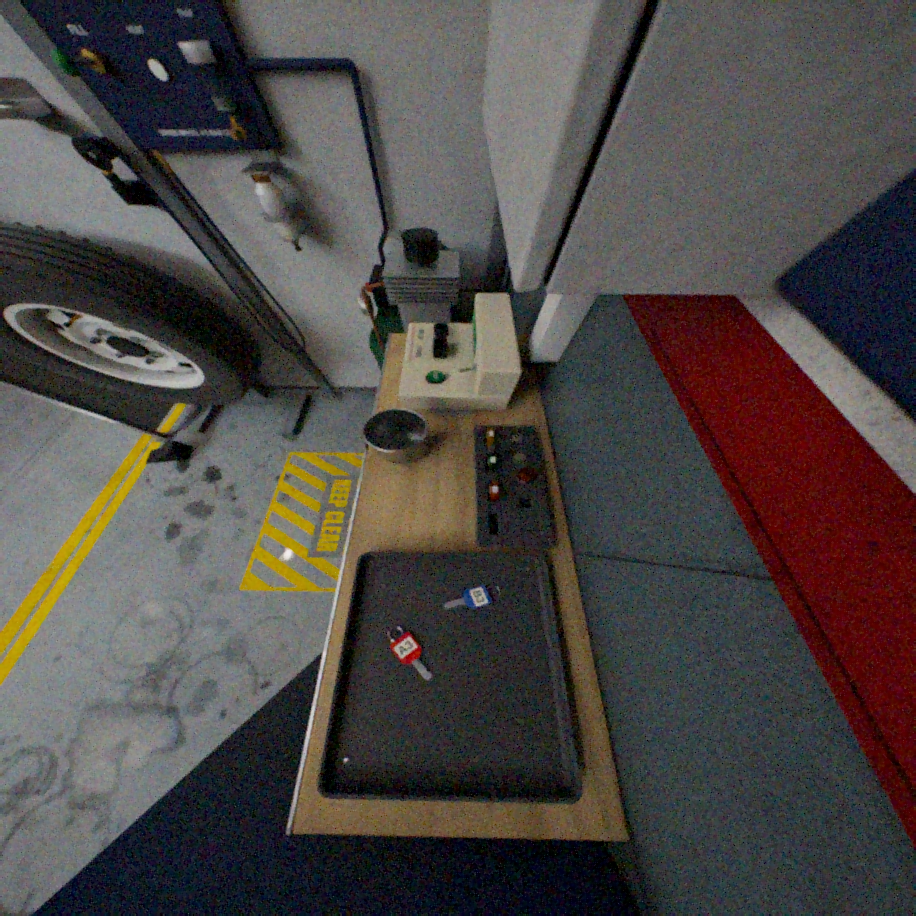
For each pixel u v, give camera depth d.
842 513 0.104
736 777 0.140
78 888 0.215
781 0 0.051
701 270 0.102
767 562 0.128
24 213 0.705
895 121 0.065
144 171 0.604
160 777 0.809
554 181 0.077
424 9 0.425
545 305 0.330
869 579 0.097
